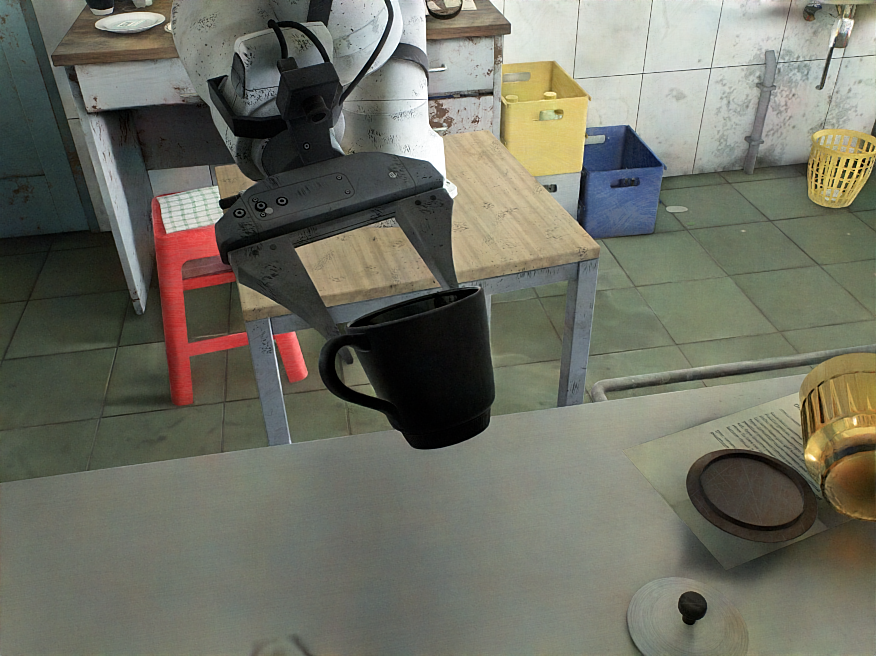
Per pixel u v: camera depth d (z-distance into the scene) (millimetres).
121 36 1980
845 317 2272
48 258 2626
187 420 1971
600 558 556
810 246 2597
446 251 558
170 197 1970
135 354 2193
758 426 660
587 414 676
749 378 2061
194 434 1929
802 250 2583
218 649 504
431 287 921
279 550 566
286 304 524
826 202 2838
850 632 506
